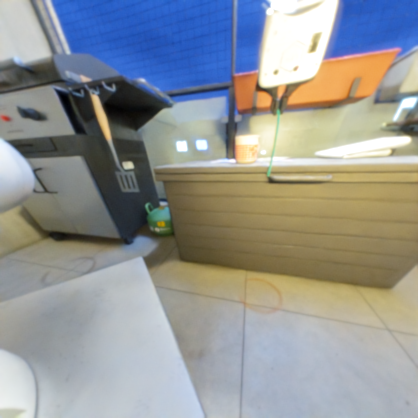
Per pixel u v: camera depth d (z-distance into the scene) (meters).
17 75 0.534
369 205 0.408
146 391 0.112
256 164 0.423
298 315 0.480
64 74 0.511
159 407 0.105
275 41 0.236
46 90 0.492
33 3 0.839
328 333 0.430
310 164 0.379
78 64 0.548
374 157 0.537
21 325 0.160
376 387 0.330
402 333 0.424
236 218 0.527
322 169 0.377
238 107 0.745
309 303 0.517
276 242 0.544
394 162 0.341
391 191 0.379
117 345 0.140
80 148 0.582
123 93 0.564
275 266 0.613
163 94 0.600
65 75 0.514
